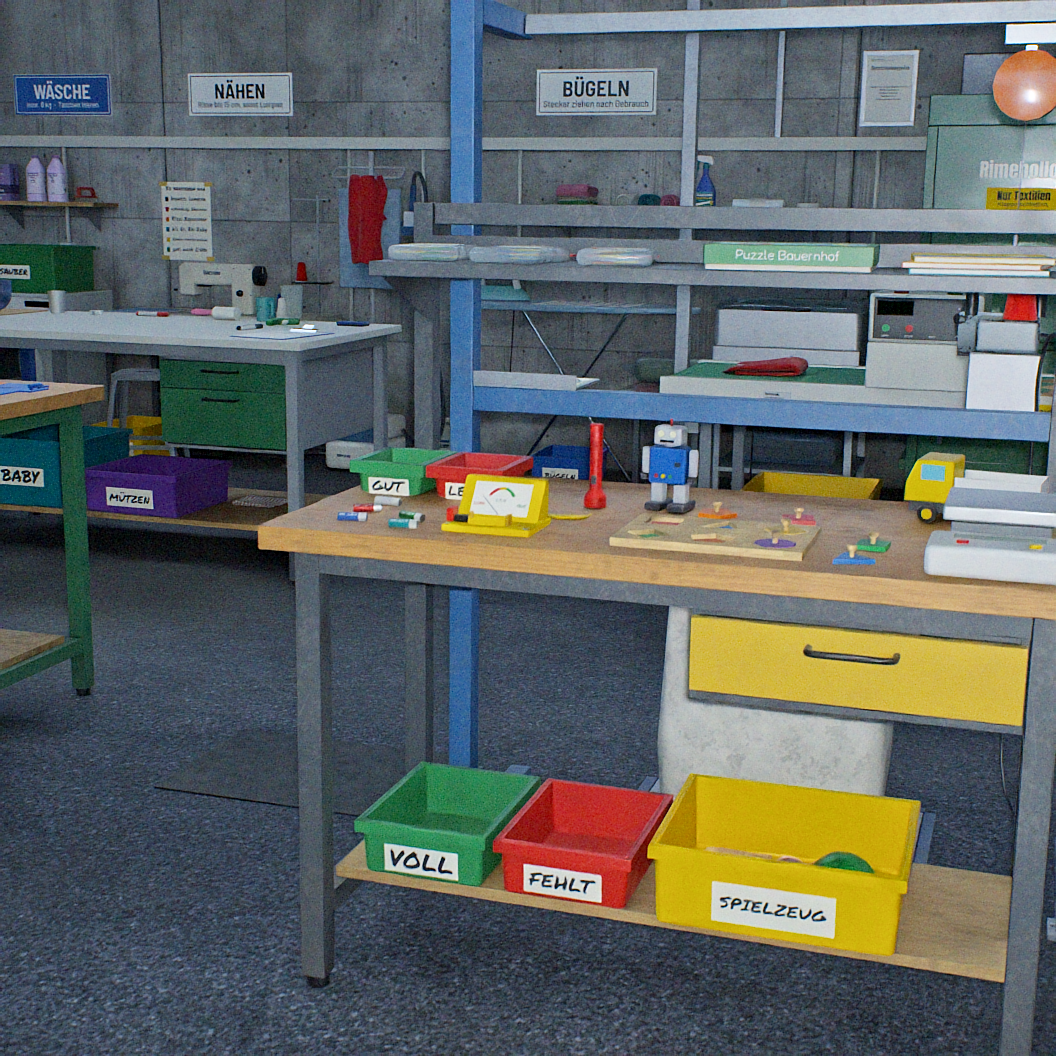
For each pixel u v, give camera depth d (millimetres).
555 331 8085
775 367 5233
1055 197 6615
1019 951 2345
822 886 2499
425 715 3117
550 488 2916
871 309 4841
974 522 2360
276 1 8209
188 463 6201
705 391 5108
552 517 2634
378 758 3876
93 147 8712
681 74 7631
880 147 7366
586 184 7884
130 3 8471
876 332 4842
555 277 2596
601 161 7837
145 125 8586
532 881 2683
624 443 8087
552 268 2595
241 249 8552
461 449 3174
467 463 2935
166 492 5803
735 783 2861
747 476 7917
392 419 8025
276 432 5505
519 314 8128
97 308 8584
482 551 2436
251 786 3681
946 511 2355
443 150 8083
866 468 7724
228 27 8322
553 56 7810
